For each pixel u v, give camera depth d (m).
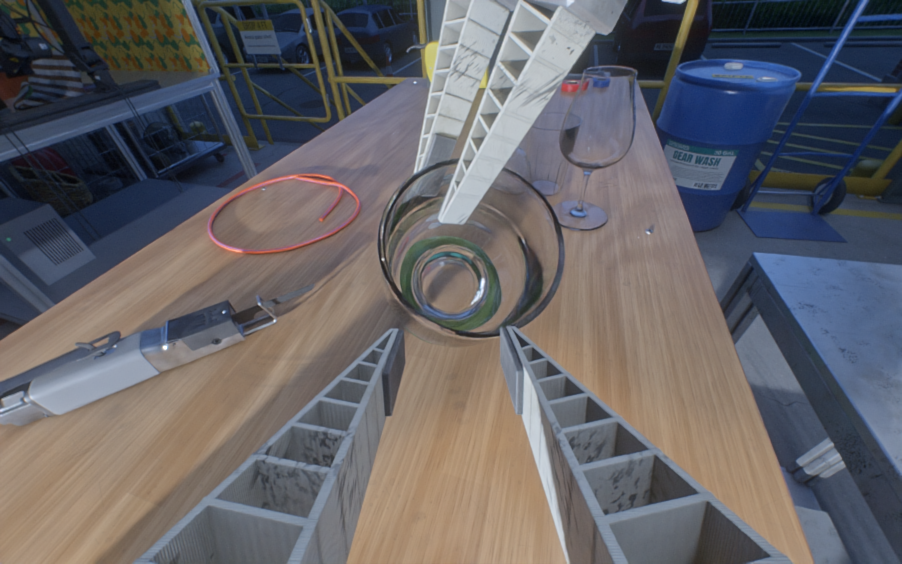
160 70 1.753
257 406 0.336
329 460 0.071
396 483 0.280
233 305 0.444
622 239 0.506
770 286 0.522
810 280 0.517
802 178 2.166
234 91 2.898
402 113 1.008
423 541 0.250
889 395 0.381
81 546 0.259
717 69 1.739
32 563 0.252
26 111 1.148
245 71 2.986
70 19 1.193
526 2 0.126
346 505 0.063
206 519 0.053
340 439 0.068
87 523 0.270
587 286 0.437
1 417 0.314
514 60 0.138
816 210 1.979
